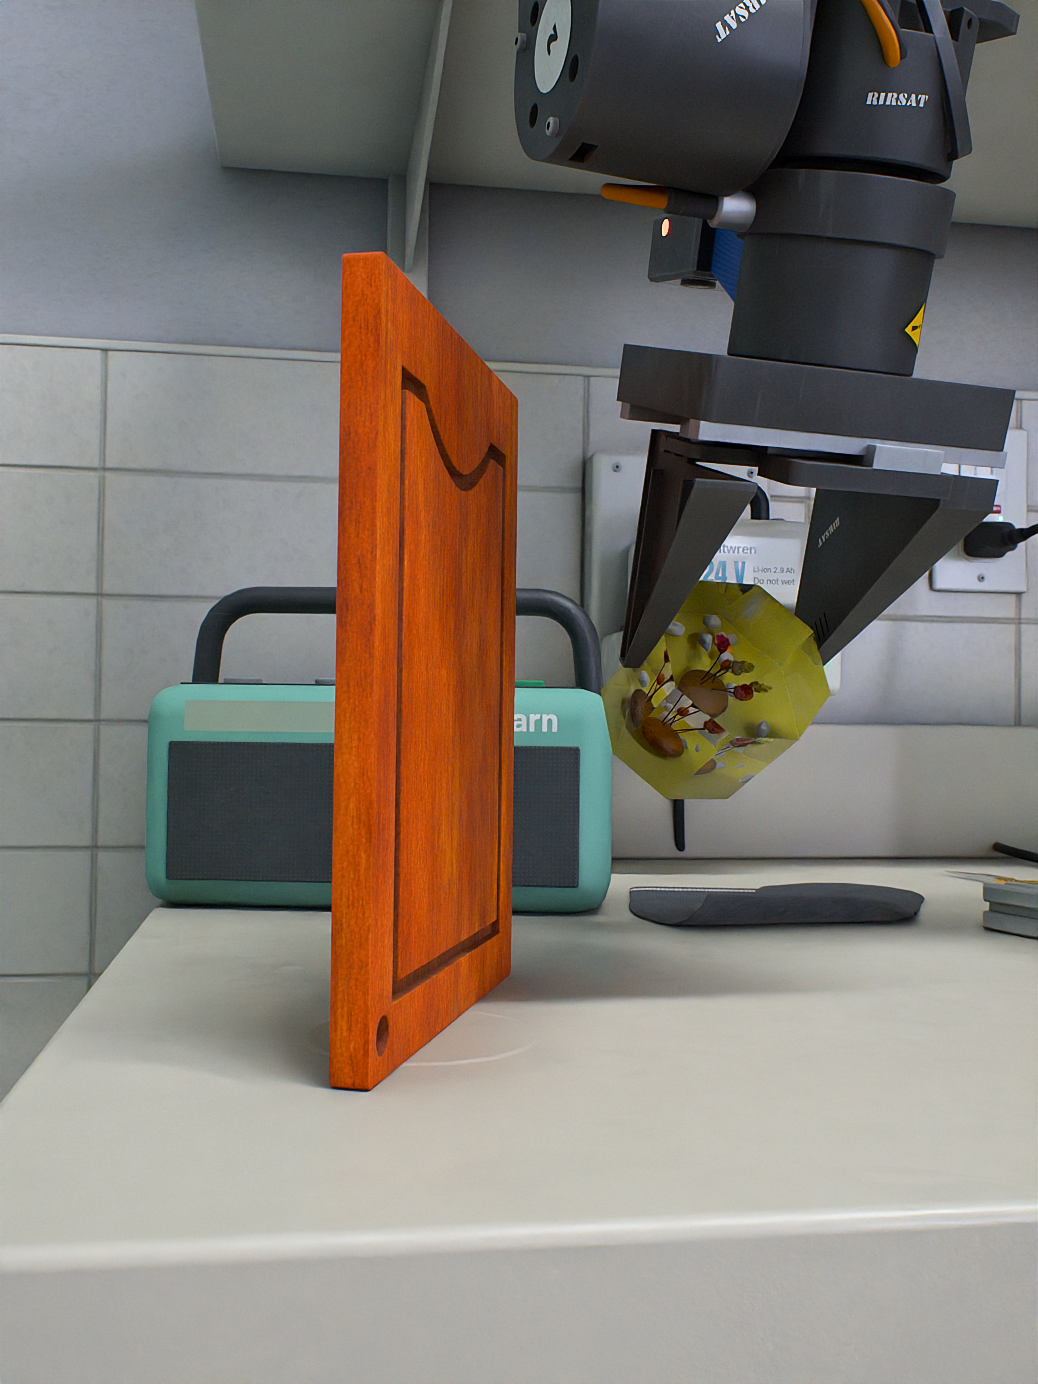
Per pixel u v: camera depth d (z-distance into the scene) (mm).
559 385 874
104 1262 223
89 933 822
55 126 831
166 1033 373
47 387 824
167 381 835
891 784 883
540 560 870
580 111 335
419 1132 286
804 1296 241
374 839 319
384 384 323
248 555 841
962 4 364
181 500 835
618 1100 313
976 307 926
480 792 420
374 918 319
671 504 424
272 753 606
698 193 377
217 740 609
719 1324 238
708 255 445
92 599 826
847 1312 242
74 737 822
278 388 846
